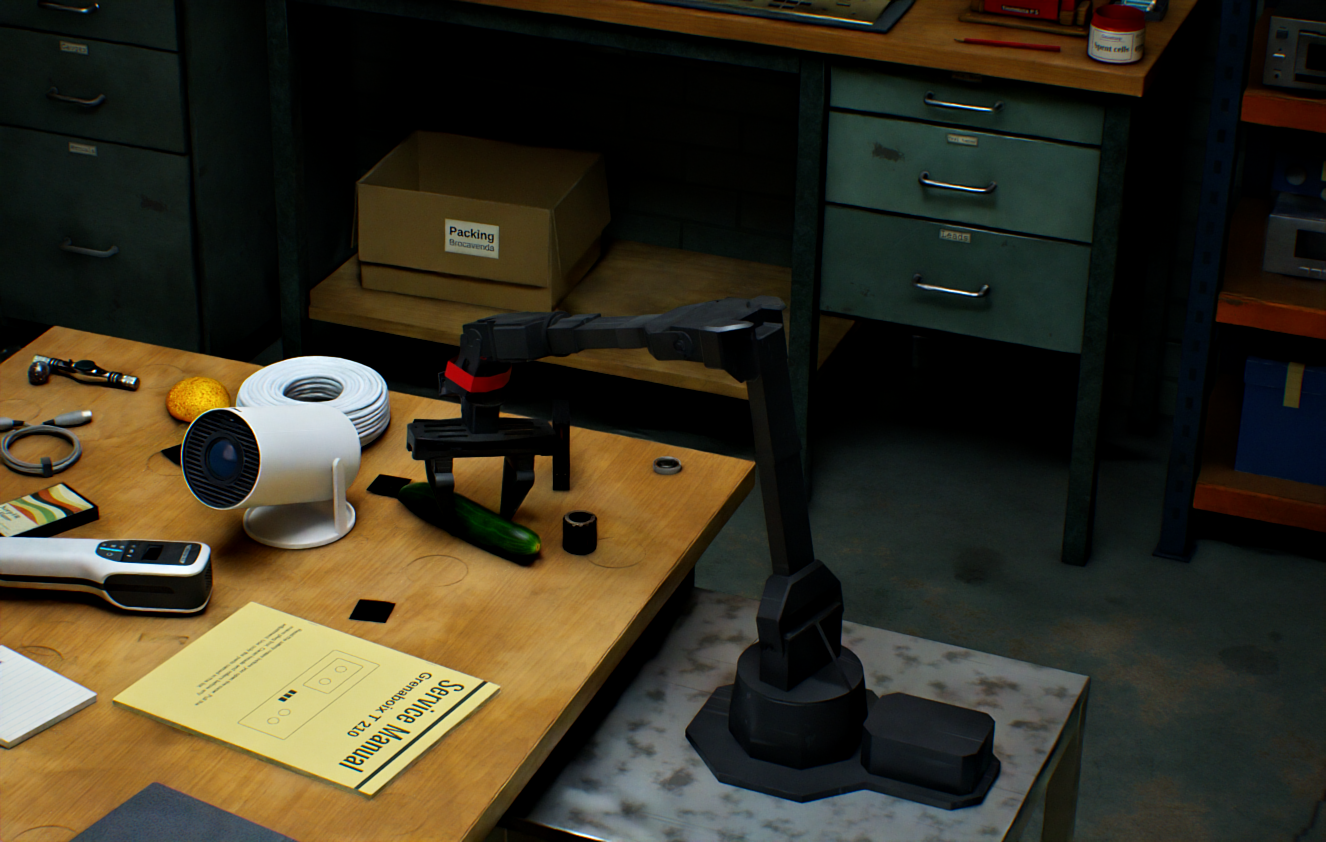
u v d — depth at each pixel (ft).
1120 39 13.205
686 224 16.781
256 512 9.486
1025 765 8.714
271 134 16.283
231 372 10.499
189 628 8.820
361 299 15.915
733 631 9.420
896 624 13.969
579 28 14.282
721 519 9.622
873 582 14.346
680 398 16.252
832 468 15.481
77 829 7.834
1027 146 13.705
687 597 9.621
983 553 14.635
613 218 16.959
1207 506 14.424
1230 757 12.930
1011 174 13.801
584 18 14.144
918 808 8.495
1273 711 13.291
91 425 10.088
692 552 9.372
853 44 13.640
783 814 8.457
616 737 8.826
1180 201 15.311
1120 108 13.361
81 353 10.633
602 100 16.633
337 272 16.256
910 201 14.075
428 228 15.717
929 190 14.008
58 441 9.971
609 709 8.973
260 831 7.722
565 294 15.948
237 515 9.492
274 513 9.481
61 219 15.991
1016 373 16.364
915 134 13.906
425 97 16.813
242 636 8.741
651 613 9.067
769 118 16.275
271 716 8.330
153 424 10.101
